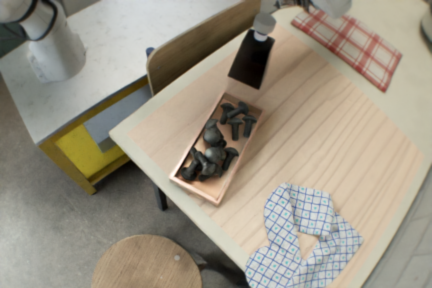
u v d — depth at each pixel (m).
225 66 0.654
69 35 0.707
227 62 0.659
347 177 0.576
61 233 1.243
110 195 1.307
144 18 0.890
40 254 1.207
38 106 0.775
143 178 1.337
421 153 0.603
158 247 0.795
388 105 0.645
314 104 0.630
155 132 0.595
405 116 0.637
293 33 0.704
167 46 0.602
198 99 0.623
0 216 1.253
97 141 1.116
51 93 0.789
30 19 0.558
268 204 0.547
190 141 0.591
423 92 0.670
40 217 1.262
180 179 0.559
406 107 0.647
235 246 0.527
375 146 0.603
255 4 0.694
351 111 0.630
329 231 0.513
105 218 1.273
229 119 0.603
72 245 1.229
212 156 0.530
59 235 1.240
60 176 1.328
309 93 0.640
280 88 0.640
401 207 0.557
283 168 0.578
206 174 0.523
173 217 1.284
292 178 0.571
